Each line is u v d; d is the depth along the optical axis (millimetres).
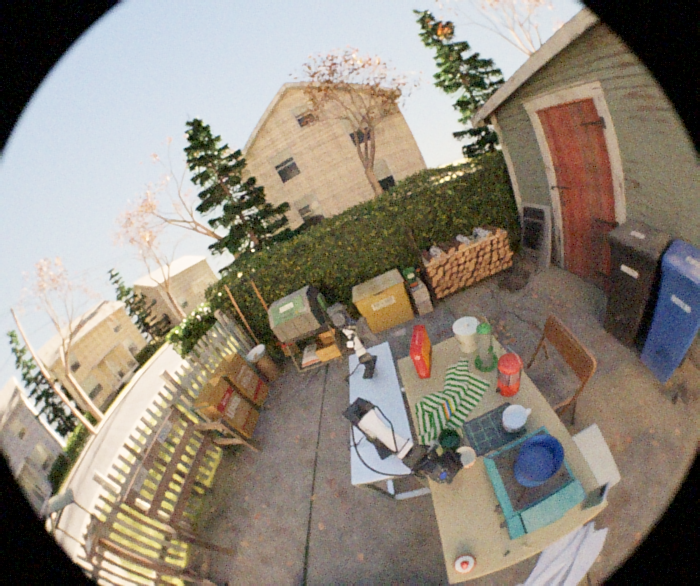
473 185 2508
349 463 1467
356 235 2910
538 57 524
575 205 1349
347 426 1813
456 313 2431
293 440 1893
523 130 1485
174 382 1909
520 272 2222
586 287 1518
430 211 2726
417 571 558
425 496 1006
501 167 2344
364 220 2811
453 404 857
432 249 2653
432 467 491
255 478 1587
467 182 2420
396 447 549
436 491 573
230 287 3536
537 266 2197
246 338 3536
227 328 3175
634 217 648
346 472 1402
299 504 1246
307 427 1984
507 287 2307
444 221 2704
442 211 2672
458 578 239
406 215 2766
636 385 559
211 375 2290
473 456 606
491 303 2246
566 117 832
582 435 560
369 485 823
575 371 634
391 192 2562
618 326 875
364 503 1120
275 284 3167
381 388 1189
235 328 3360
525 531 267
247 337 3568
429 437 777
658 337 424
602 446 425
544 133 1226
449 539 387
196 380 2227
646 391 453
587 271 1510
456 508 480
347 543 868
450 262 2439
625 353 783
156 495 919
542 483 316
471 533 371
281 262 3091
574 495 232
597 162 803
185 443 1560
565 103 722
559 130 1016
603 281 1284
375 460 820
